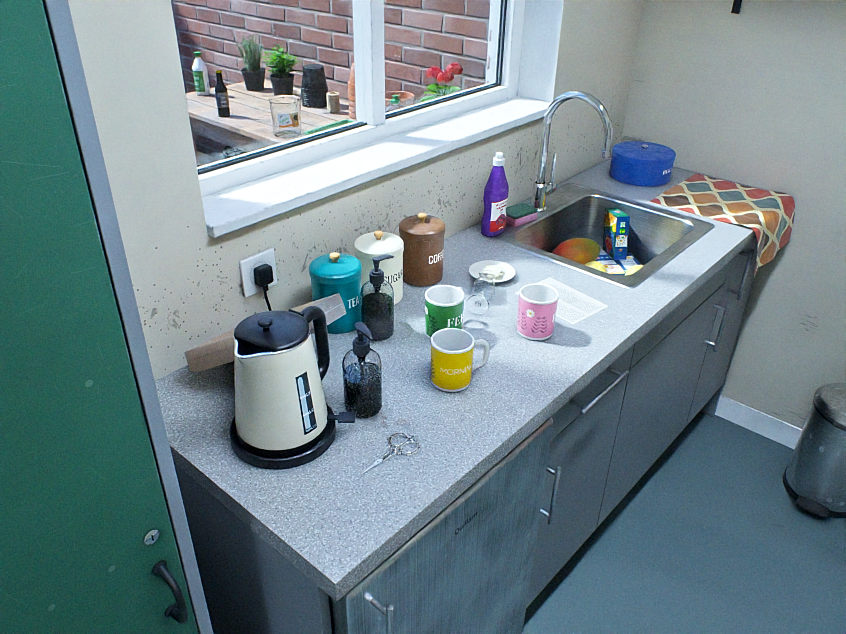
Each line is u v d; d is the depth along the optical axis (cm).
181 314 136.6
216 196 145.1
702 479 240.8
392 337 150.1
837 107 204.2
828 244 220.3
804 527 223.1
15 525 74.9
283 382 110.1
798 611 197.1
